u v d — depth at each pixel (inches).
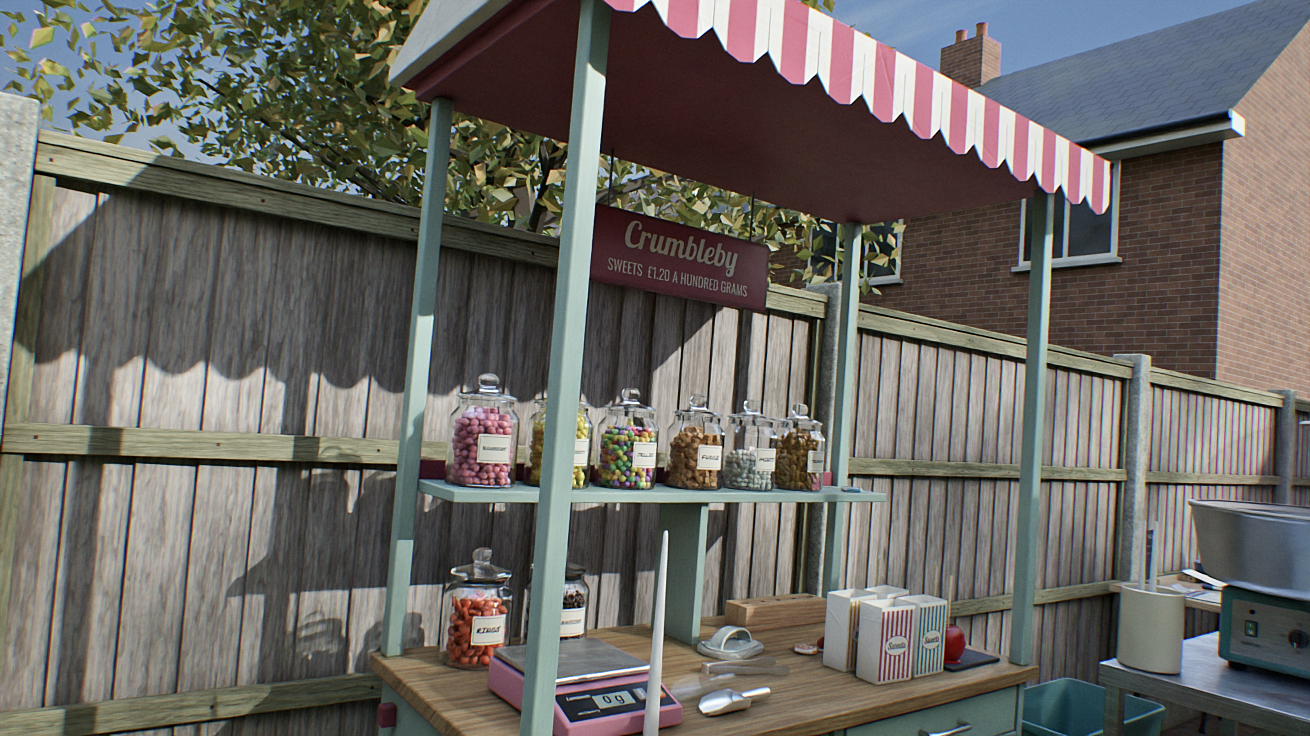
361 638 65.18
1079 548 133.01
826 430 93.88
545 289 75.10
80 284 54.31
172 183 56.36
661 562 46.32
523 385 73.71
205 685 58.63
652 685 45.75
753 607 71.52
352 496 64.95
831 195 76.49
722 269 74.53
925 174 68.02
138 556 56.13
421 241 58.51
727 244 74.88
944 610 63.27
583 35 42.52
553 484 40.89
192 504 58.32
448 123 59.15
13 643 52.02
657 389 82.42
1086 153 65.90
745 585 89.68
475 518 71.03
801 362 94.57
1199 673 66.33
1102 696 90.17
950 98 54.88
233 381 59.77
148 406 56.48
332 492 63.93
